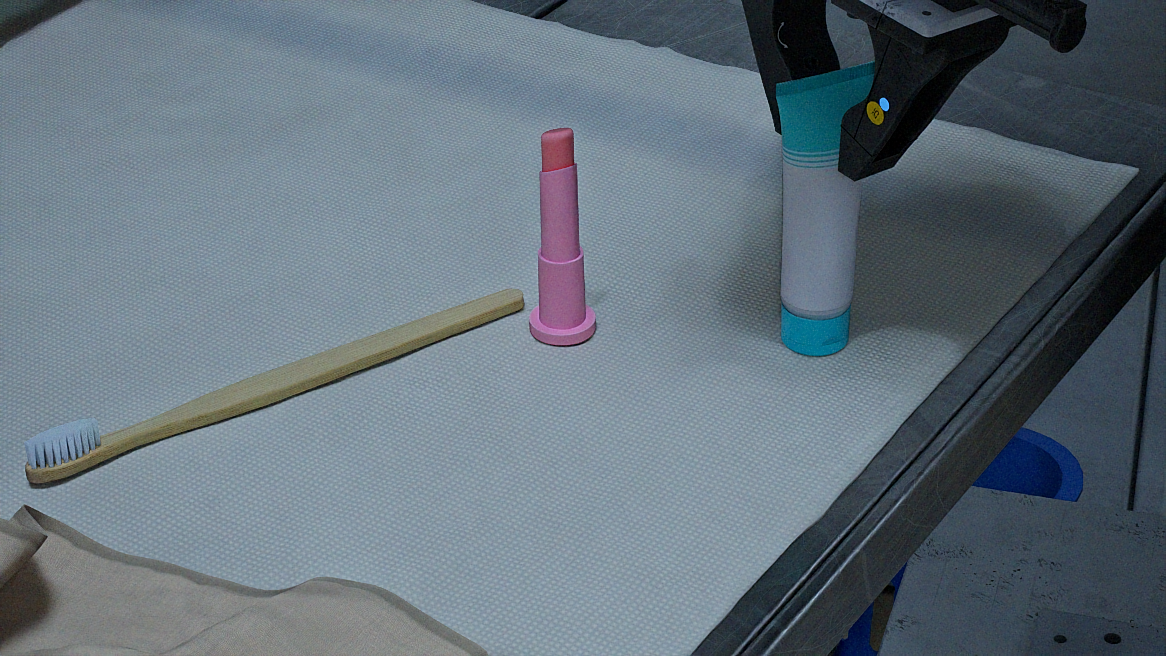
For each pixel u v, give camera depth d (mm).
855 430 775
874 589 746
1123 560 1289
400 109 981
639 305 847
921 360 811
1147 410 1757
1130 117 960
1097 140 944
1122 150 936
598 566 720
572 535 732
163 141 964
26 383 815
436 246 886
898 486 753
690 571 718
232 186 928
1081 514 1325
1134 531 1311
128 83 1012
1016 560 1292
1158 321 1714
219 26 1058
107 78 1018
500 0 1075
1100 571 1282
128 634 697
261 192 924
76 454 767
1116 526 1315
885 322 831
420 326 827
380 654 669
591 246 882
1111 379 1761
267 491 758
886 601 2006
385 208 909
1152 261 906
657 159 939
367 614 678
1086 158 932
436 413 793
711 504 746
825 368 808
